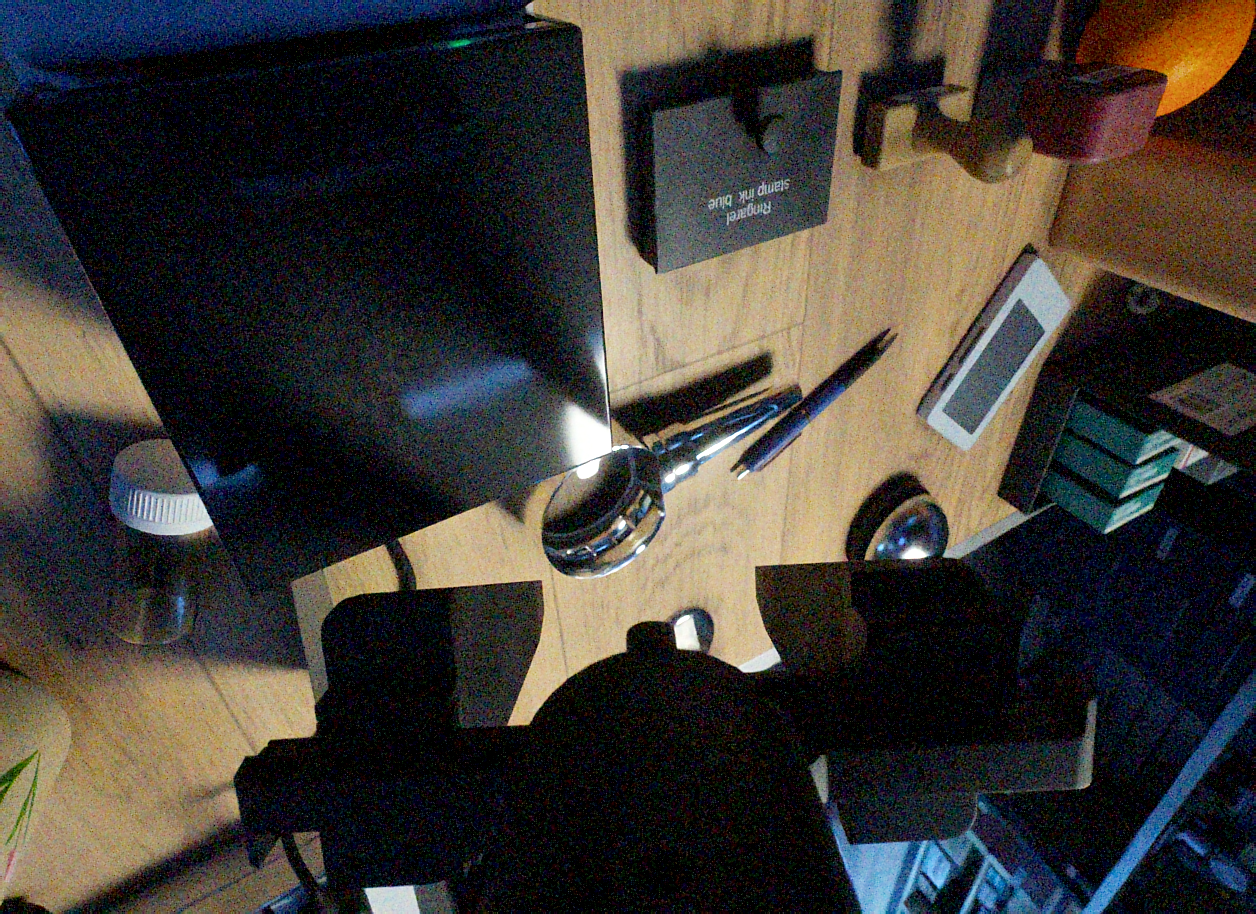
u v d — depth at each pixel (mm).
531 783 107
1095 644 2987
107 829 363
